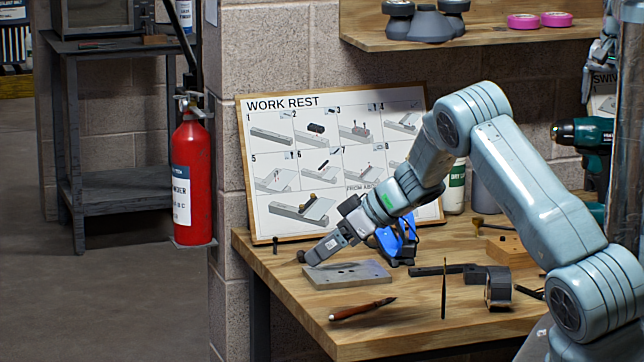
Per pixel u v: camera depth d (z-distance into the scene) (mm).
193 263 5142
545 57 2987
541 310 2388
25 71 7767
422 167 2057
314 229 2748
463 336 2324
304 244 2720
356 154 2796
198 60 3122
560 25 2840
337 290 2475
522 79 2986
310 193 2754
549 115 3035
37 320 4583
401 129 2837
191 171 2798
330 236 2176
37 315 4626
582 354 1754
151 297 4799
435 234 2787
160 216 5693
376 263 2580
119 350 4349
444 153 1995
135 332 4492
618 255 1732
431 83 2904
